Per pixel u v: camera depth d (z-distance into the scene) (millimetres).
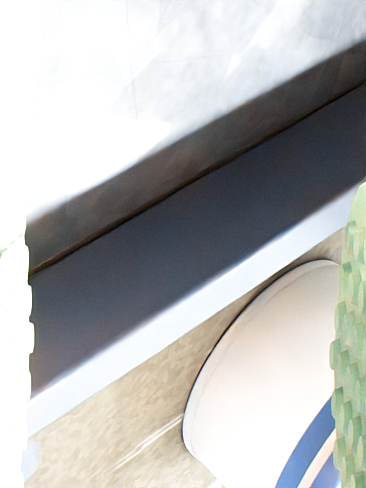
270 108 287
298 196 276
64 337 246
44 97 229
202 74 260
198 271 258
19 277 89
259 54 270
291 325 408
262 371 406
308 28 278
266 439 402
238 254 262
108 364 247
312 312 408
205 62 258
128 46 237
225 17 252
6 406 67
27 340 96
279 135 294
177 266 260
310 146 290
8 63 217
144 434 427
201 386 425
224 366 417
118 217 271
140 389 403
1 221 82
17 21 211
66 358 241
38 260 260
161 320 251
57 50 223
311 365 396
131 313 250
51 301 254
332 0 277
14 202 91
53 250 262
